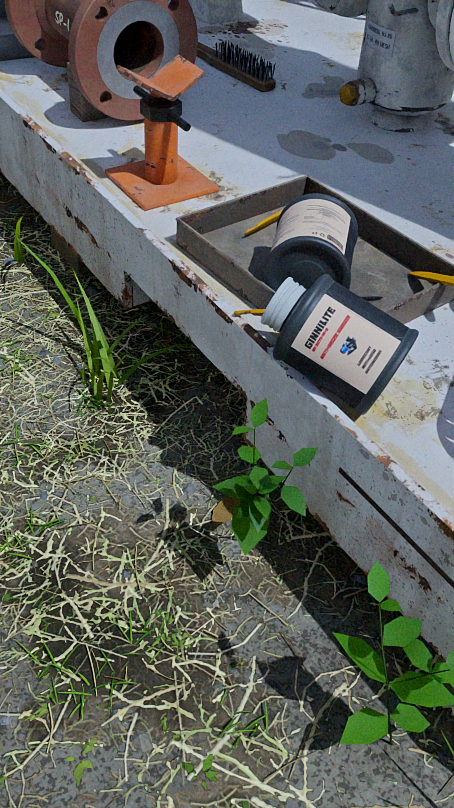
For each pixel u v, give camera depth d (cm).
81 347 109.6
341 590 83.0
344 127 120.8
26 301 116.6
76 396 102.3
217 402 103.0
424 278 87.8
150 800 66.9
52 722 70.9
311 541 87.4
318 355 69.4
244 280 85.6
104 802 66.6
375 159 113.5
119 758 69.2
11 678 74.0
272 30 150.4
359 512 72.5
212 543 86.5
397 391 77.2
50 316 114.3
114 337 111.6
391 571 71.4
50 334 111.3
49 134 113.5
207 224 95.2
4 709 71.9
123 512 88.9
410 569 68.8
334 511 76.3
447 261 88.2
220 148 113.4
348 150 115.2
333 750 70.8
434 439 72.6
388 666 77.0
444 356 81.5
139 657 76.2
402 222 101.0
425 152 116.0
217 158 111.1
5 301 116.3
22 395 101.9
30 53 133.3
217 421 100.4
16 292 118.1
